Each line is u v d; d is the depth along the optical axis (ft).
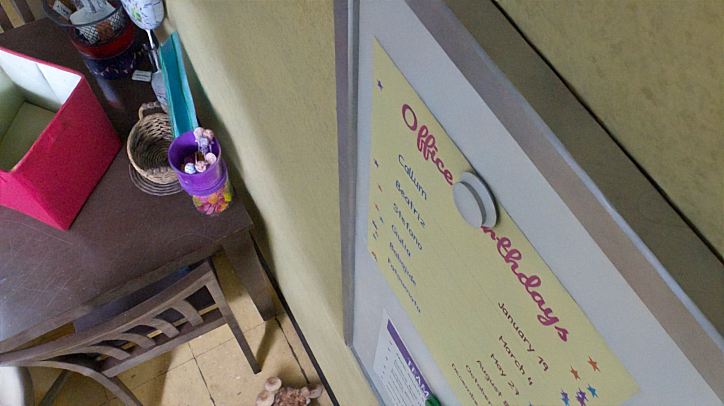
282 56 2.063
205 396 6.868
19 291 4.816
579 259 0.820
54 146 4.534
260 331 7.202
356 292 2.431
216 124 5.348
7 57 4.812
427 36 0.939
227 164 6.155
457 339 1.468
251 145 3.811
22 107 5.326
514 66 0.771
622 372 0.845
